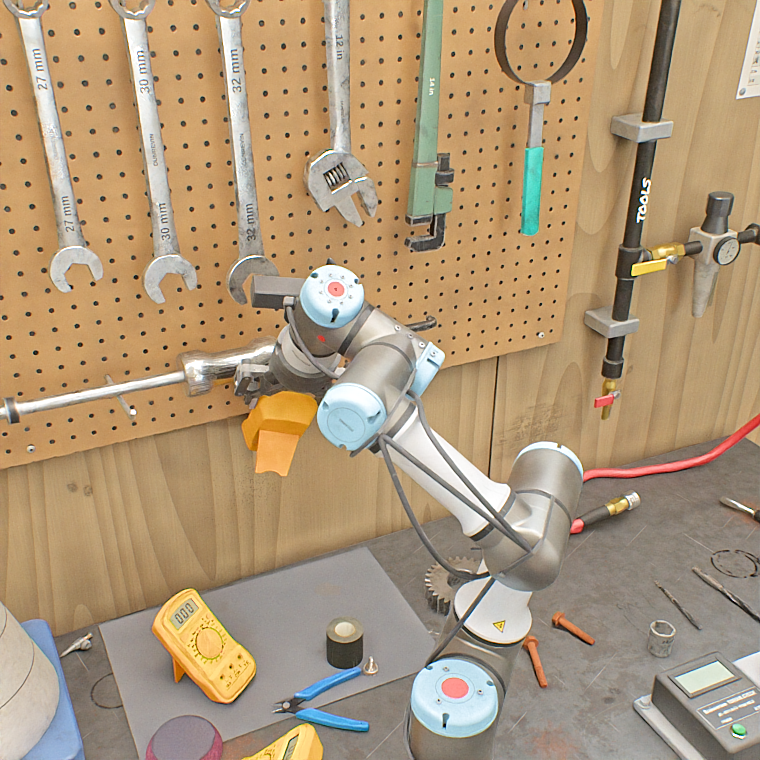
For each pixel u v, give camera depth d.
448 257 1.404
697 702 1.226
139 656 1.362
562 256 1.498
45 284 1.164
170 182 1.175
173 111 1.141
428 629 1.413
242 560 1.519
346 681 1.323
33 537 1.339
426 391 1.532
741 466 1.791
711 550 1.580
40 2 1.000
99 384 1.251
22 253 1.137
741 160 1.608
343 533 1.588
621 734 1.259
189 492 1.418
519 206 1.419
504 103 1.332
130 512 1.389
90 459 1.323
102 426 1.280
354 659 1.337
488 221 1.407
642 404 1.771
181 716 1.239
